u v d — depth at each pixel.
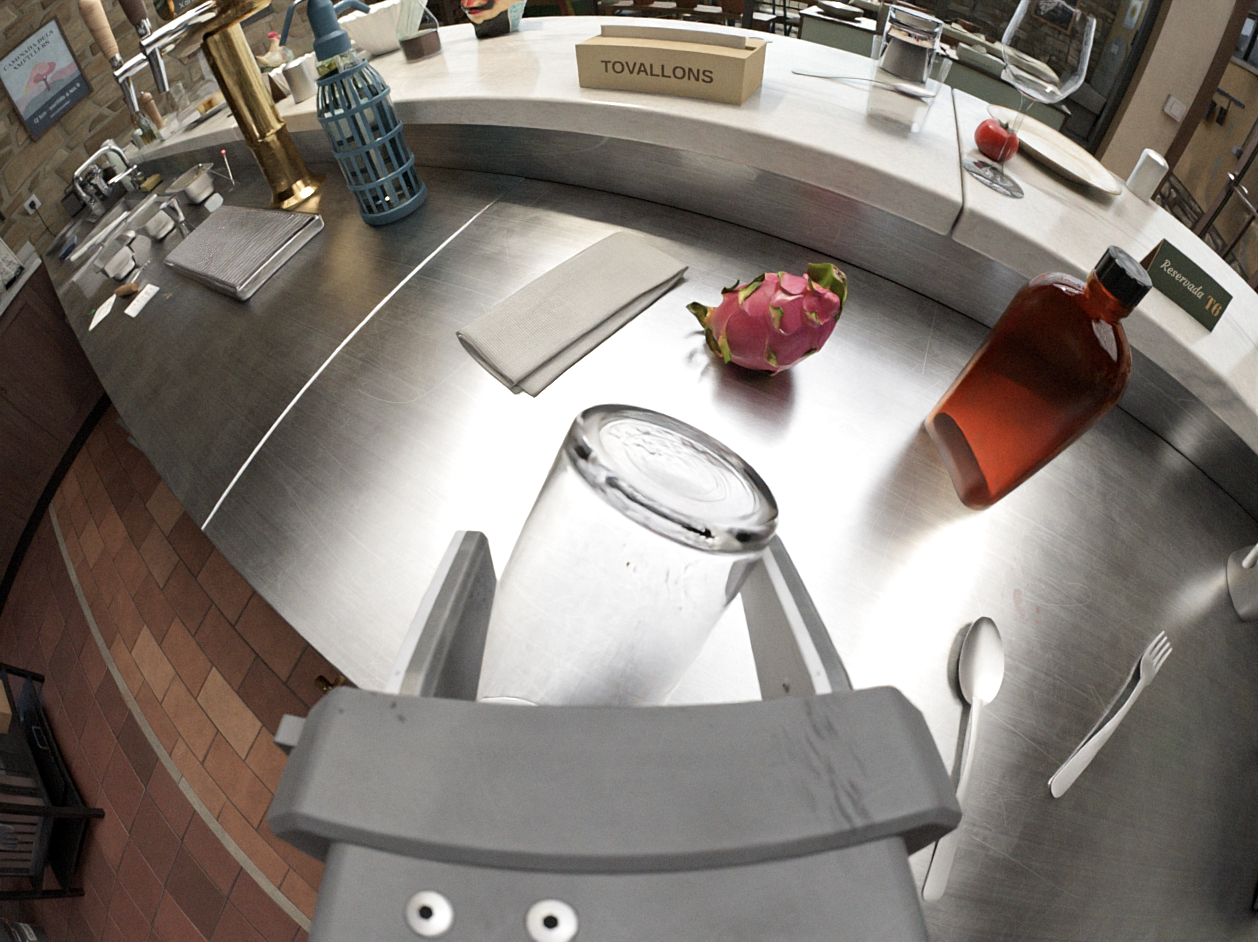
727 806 0.052
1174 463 0.316
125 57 0.950
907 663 0.268
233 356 0.430
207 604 1.173
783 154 0.344
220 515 0.338
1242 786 0.146
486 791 0.053
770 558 0.115
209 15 0.248
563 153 0.484
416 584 0.307
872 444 0.341
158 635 1.118
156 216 0.601
